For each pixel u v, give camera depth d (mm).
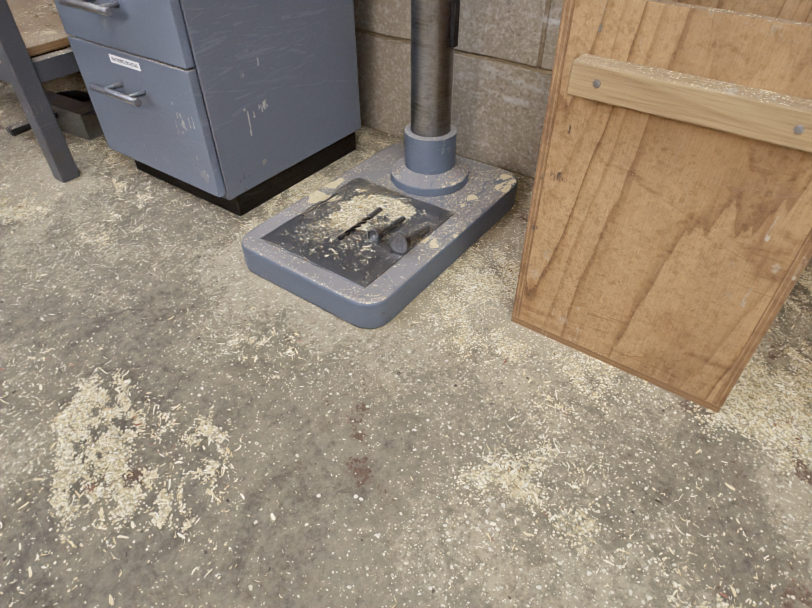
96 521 602
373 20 1181
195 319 845
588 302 731
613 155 601
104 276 927
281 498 622
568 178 649
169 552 576
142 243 998
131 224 1045
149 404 723
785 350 786
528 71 1040
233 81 915
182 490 629
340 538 587
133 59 911
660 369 721
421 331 822
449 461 656
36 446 675
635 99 527
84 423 699
